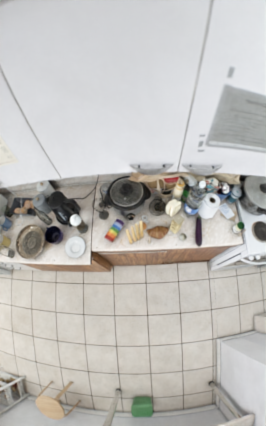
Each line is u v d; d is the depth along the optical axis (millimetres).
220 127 523
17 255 1132
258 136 544
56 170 691
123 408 1416
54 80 324
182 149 637
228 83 366
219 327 1785
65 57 270
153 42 267
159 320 1808
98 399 1442
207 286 1938
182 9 180
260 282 1955
